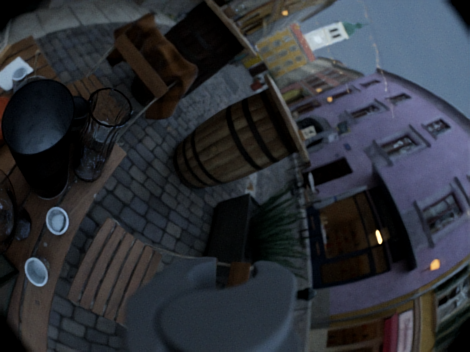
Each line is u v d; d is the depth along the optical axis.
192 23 0.718
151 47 0.464
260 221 1.260
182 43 0.799
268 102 0.913
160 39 0.456
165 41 0.471
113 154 0.307
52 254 0.121
